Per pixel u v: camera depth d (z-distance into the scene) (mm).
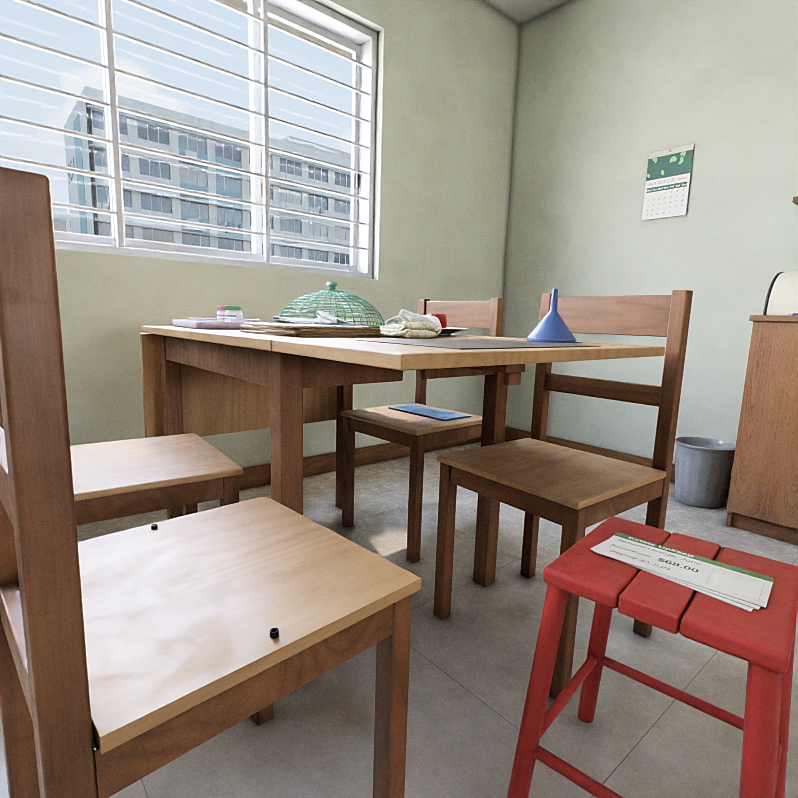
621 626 1328
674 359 1171
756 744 551
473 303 1839
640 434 2693
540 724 734
